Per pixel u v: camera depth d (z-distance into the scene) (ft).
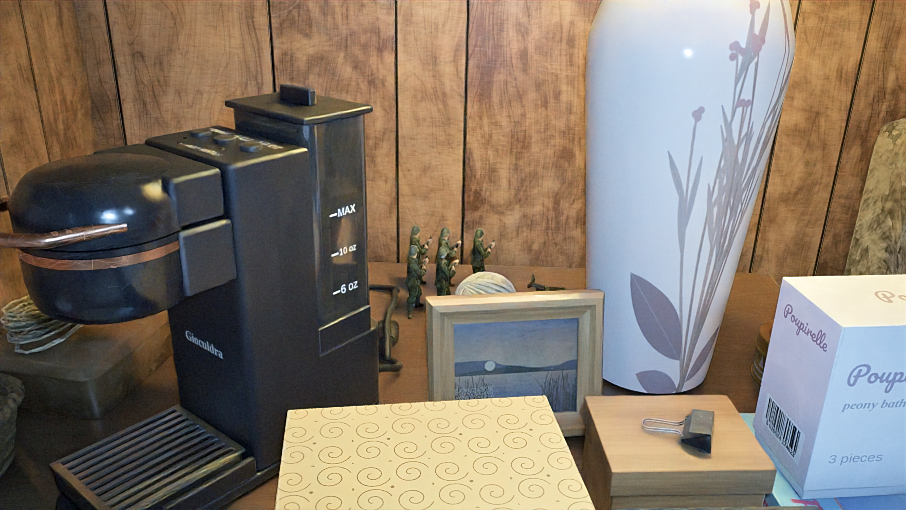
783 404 1.954
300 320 2.065
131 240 1.621
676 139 2.183
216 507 2.003
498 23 3.334
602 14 2.280
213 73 3.442
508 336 2.292
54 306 1.651
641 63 2.145
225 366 2.033
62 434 2.326
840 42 3.335
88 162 1.738
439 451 1.660
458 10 3.316
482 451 1.664
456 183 3.618
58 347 2.425
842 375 1.746
